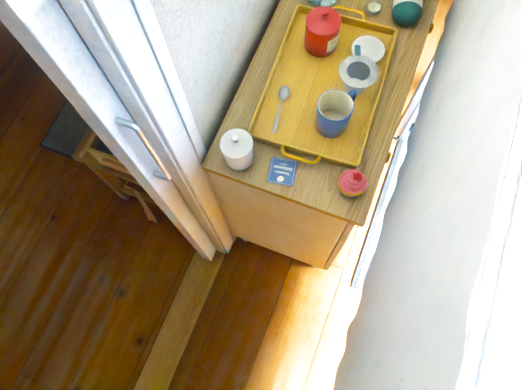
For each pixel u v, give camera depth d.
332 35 1.062
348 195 0.992
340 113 1.075
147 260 1.840
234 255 1.838
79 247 1.865
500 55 0.574
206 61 0.911
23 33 0.508
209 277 1.810
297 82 1.115
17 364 1.717
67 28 0.549
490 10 0.743
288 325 1.741
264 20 1.205
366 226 1.865
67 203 1.931
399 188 1.049
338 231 1.154
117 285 1.808
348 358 0.946
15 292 1.809
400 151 1.967
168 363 1.705
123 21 0.568
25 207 1.930
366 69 1.064
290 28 1.148
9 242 1.879
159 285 1.804
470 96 0.659
